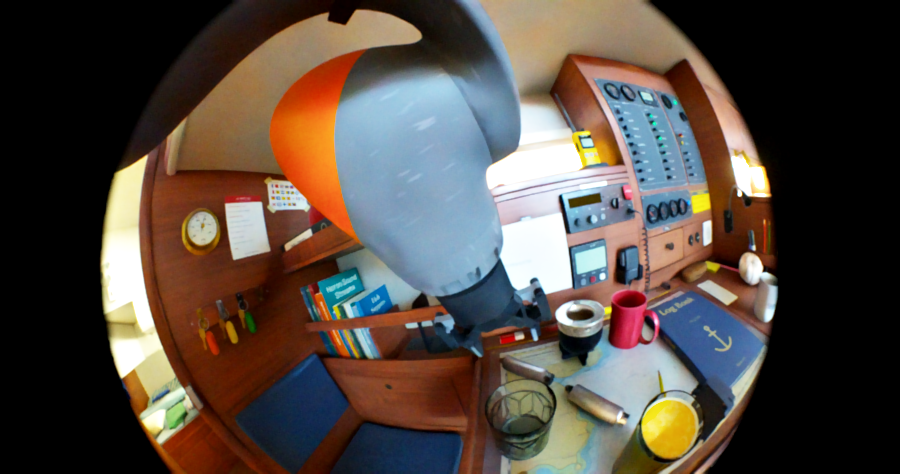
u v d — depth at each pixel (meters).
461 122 0.070
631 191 0.288
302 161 0.073
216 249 0.287
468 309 0.163
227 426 0.153
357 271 0.721
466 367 0.435
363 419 0.635
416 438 0.503
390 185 0.081
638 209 0.312
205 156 0.185
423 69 0.053
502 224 0.417
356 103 0.055
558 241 0.354
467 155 0.086
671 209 0.259
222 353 0.245
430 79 0.055
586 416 0.171
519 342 0.422
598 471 0.080
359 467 0.372
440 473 0.347
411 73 0.053
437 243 0.109
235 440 0.146
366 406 0.591
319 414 0.434
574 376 0.257
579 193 0.339
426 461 0.397
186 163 0.135
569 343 0.269
